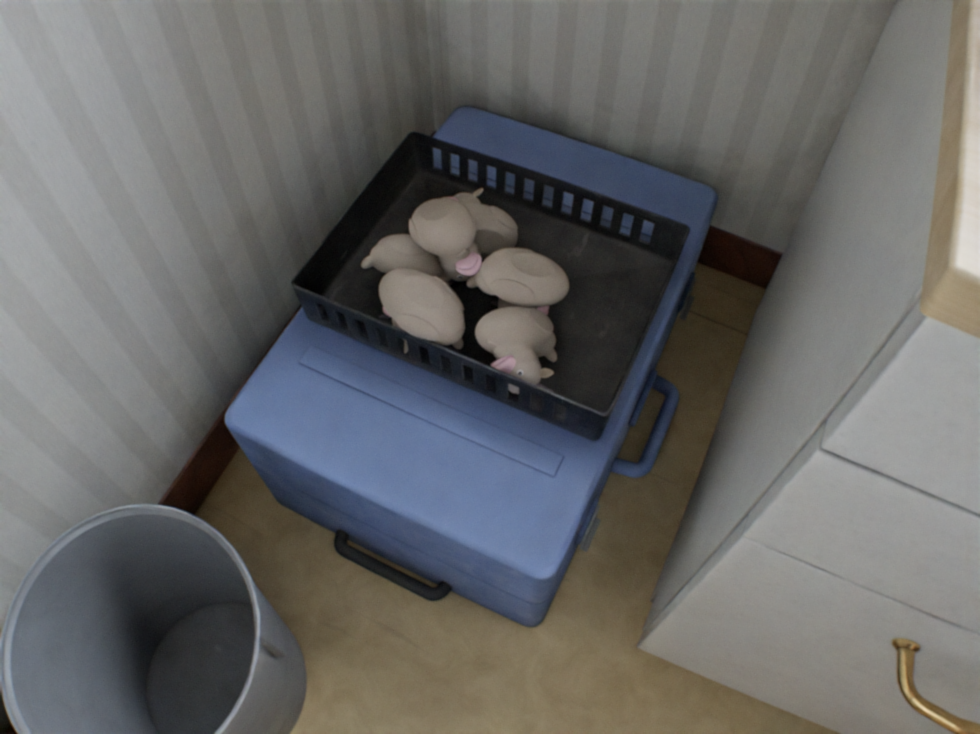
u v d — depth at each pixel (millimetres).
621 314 799
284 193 849
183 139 655
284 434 732
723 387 1007
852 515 374
